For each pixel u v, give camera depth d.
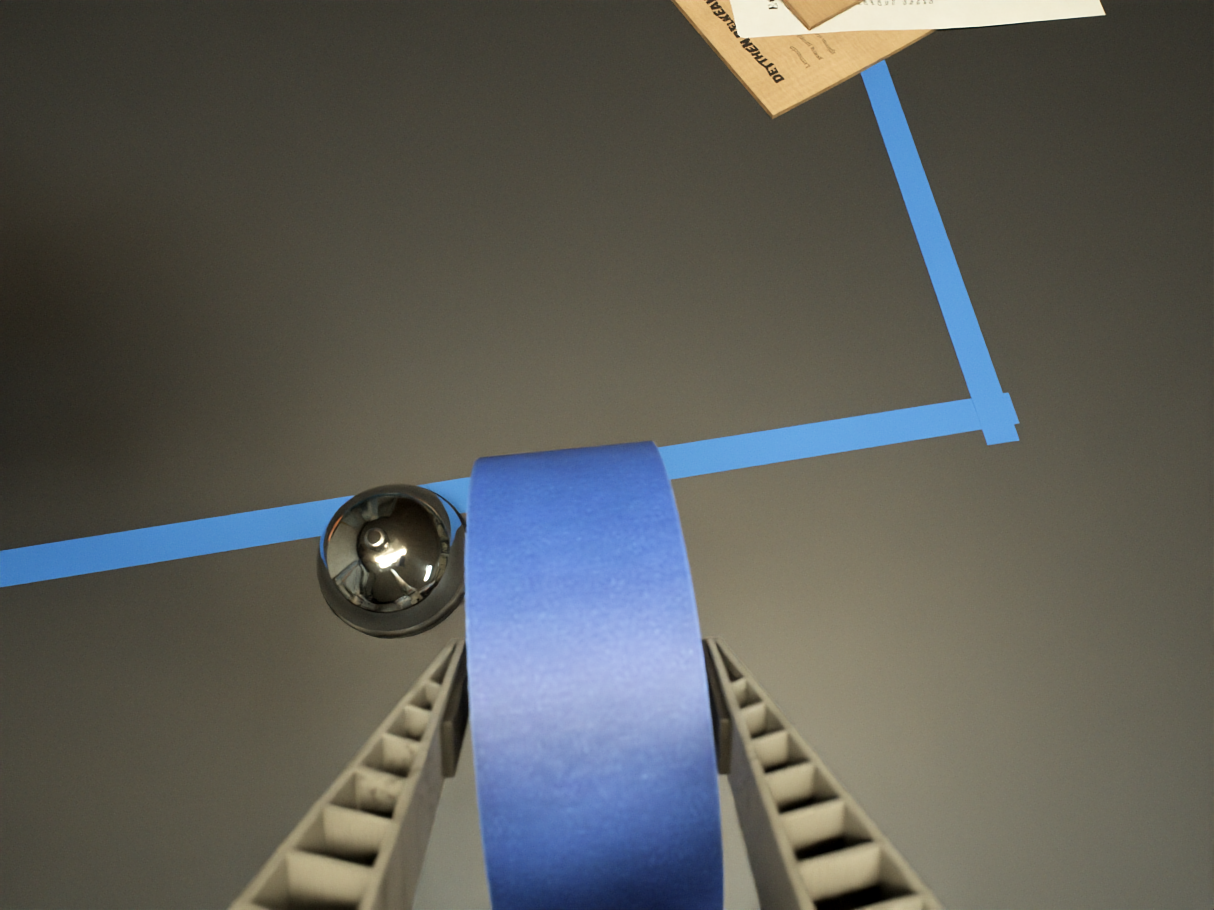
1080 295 0.548
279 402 0.501
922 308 0.540
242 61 0.585
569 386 0.512
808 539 0.485
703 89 0.593
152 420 0.493
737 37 0.605
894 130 0.587
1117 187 0.579
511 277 0.536
